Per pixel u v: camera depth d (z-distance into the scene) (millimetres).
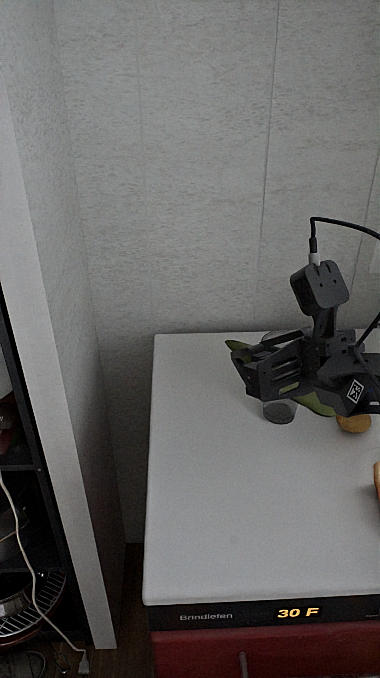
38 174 626
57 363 713
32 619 1163
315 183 892
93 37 749
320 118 828
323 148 857
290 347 470
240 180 883
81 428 864
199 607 541
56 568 1041
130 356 1099
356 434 737
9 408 916
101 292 1004
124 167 864
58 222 730
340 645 604
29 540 1082
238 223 929
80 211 905
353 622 588
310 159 867
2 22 498
